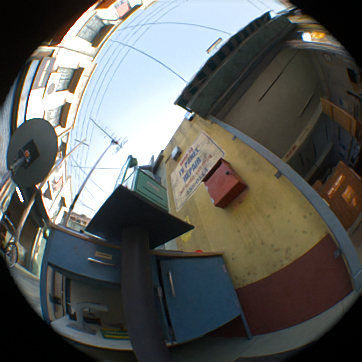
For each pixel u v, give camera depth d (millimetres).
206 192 1292
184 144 2254
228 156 1196
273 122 2524
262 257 604
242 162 1024
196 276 570
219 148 1356
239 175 1009
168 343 187
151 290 283
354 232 461
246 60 1243
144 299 237
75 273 240
